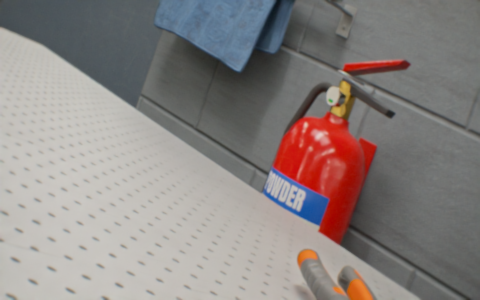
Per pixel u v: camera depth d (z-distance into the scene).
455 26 1.357
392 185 1.384
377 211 1.394
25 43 1.669
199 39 1.662
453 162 1.309
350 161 1.315
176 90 1.824
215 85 1.739
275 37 1.582
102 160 0.879
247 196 1.128
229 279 0.659
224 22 1.641
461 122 1.314
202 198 0.950
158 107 1.856
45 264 0.482
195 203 0.900
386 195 1.388
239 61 1.584
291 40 1.614
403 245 1.344
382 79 1.443
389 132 1.410
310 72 1.563
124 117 1.304
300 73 1.580
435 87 1.362
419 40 1.403
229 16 1.639
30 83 1.162
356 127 1.462
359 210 1.421
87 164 0.821
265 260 0.791
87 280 0.493
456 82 1.335
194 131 1.756
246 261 0.749
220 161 1.683
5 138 0.749
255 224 0.952
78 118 1.073
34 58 1.487
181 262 0.639
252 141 1.632
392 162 1.393
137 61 3.423
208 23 1.652
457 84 1.333
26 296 0.420
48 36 3.130
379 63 1.315
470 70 1.320
